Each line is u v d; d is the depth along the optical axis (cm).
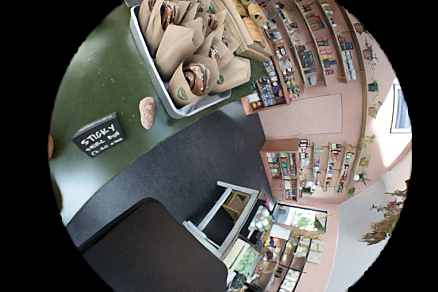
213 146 157.8
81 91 9.2
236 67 25.4
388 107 69.6
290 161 237.9
